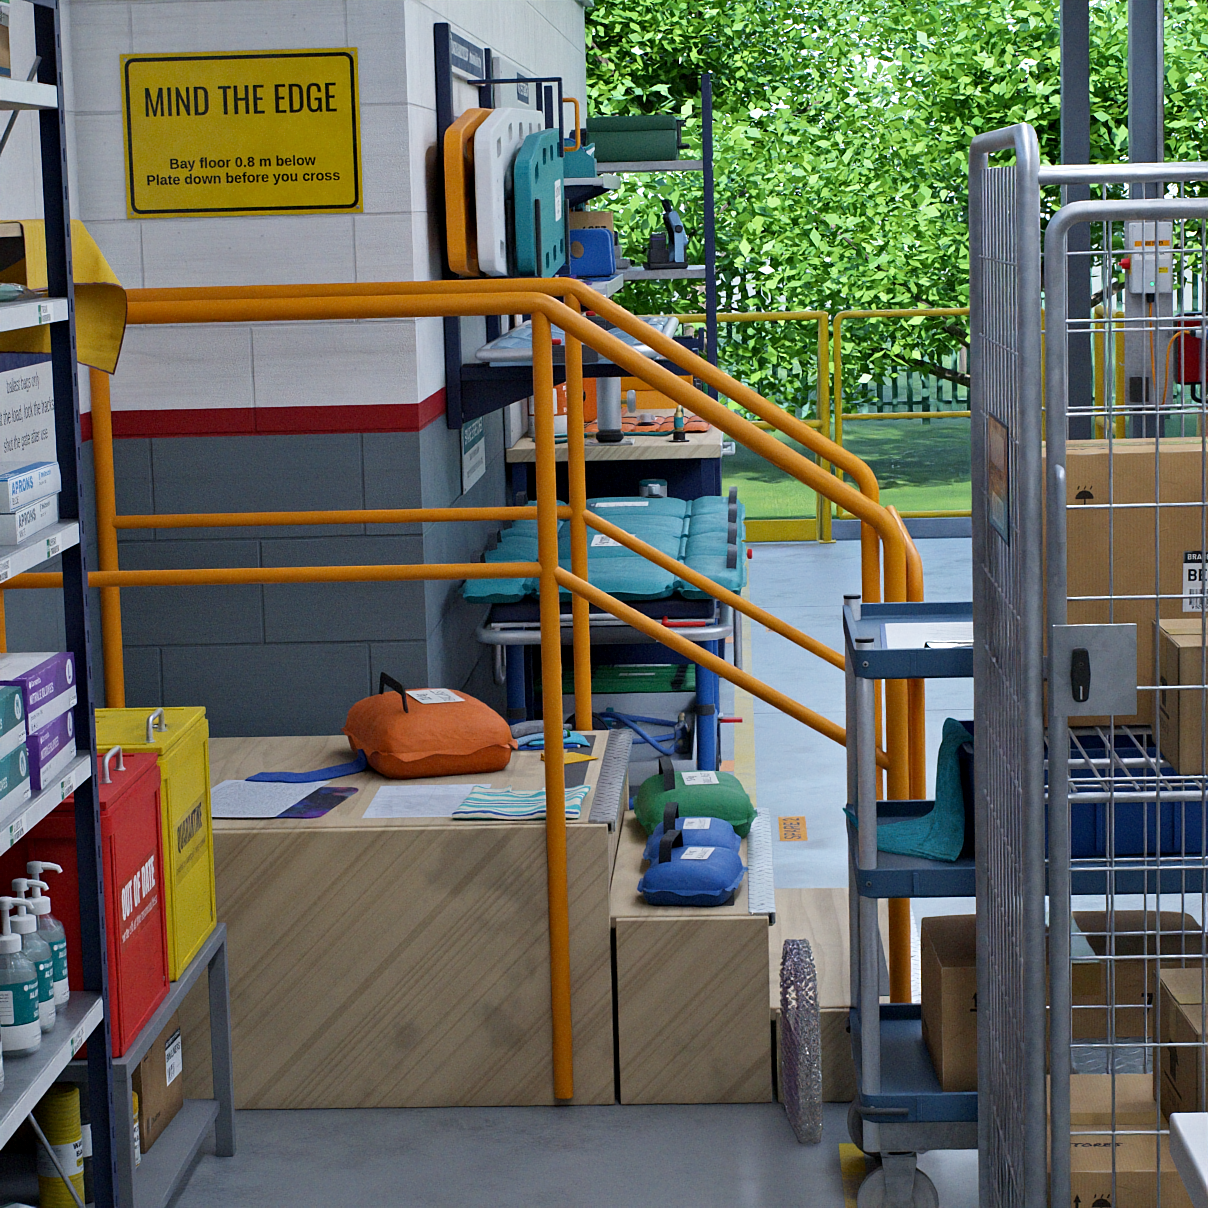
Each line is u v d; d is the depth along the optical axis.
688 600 6.663
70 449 4.084
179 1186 4.954
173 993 4.623
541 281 6.089
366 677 6.399
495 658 7.385
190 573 5.222
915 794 5.275
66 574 4.108
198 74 6.239
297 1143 5.165
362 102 6.236
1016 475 3.410
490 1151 5.093
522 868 5.284
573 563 6.168
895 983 5.260
